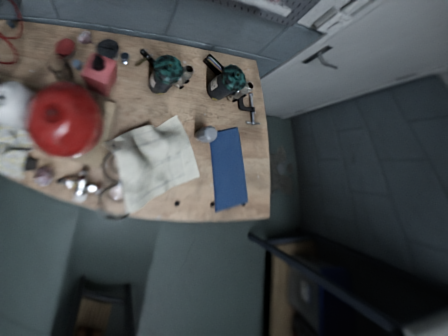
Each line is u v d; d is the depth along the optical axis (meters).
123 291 0.643
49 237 0.848
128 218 0.943
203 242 0.797
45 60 0.619
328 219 0.555
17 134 0.448
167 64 0.440
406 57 0.274
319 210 0.637
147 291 0.636
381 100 0.474
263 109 0.496
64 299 0.601
